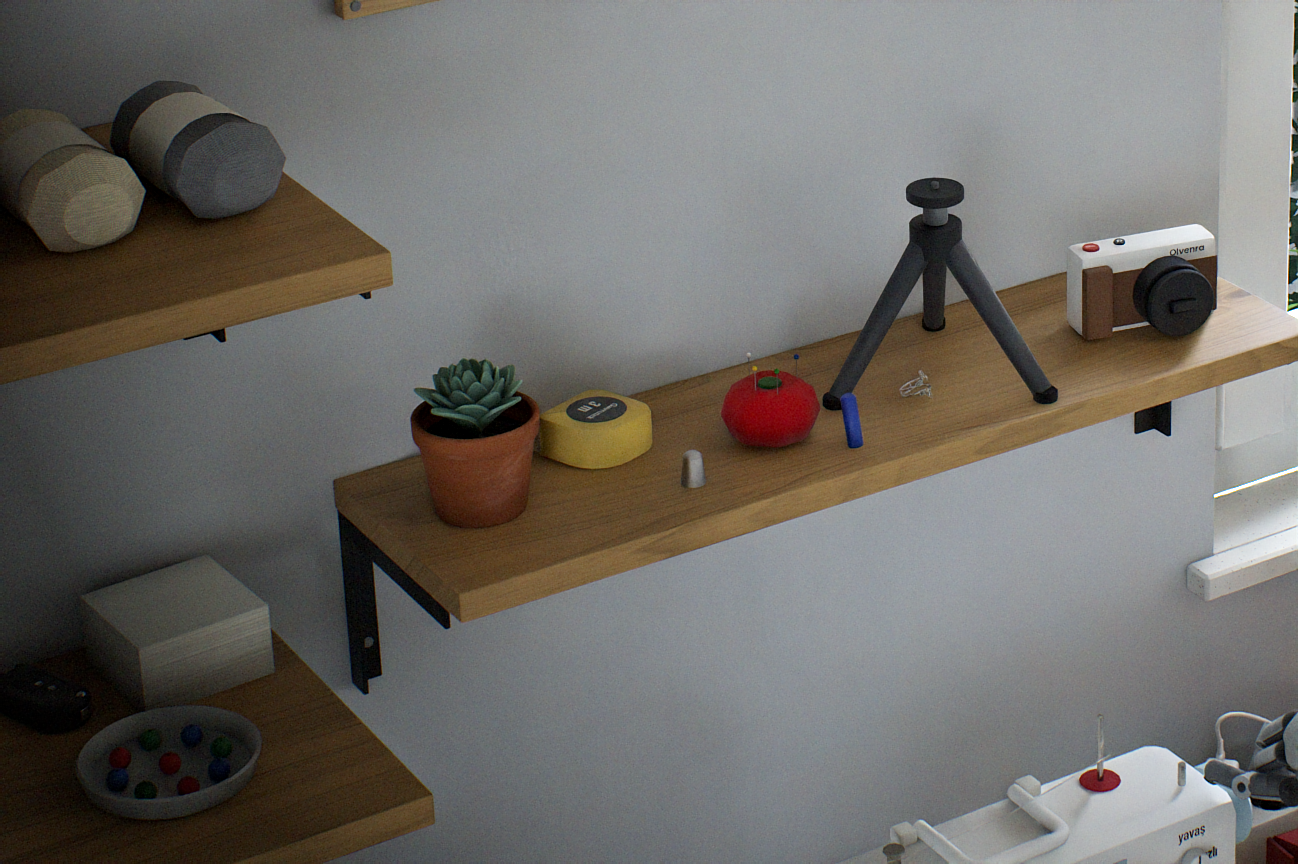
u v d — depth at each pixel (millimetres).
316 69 2189
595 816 2501
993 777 2716
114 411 2182
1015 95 2519
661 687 2500
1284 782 2314
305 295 1890
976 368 2432
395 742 2382
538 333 2346
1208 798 2367
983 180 2527
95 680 2178
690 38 2343
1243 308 2524
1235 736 2860
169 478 2219
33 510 2171
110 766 2071
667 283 2394
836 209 2458
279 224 1953
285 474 2267
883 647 2610
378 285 1914
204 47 2141
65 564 2196
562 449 2293
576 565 2174
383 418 2296
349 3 2169
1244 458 2881
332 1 2181
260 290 1873
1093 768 2407
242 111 2169
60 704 2115
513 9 2257
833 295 2480
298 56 2179
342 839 2014
